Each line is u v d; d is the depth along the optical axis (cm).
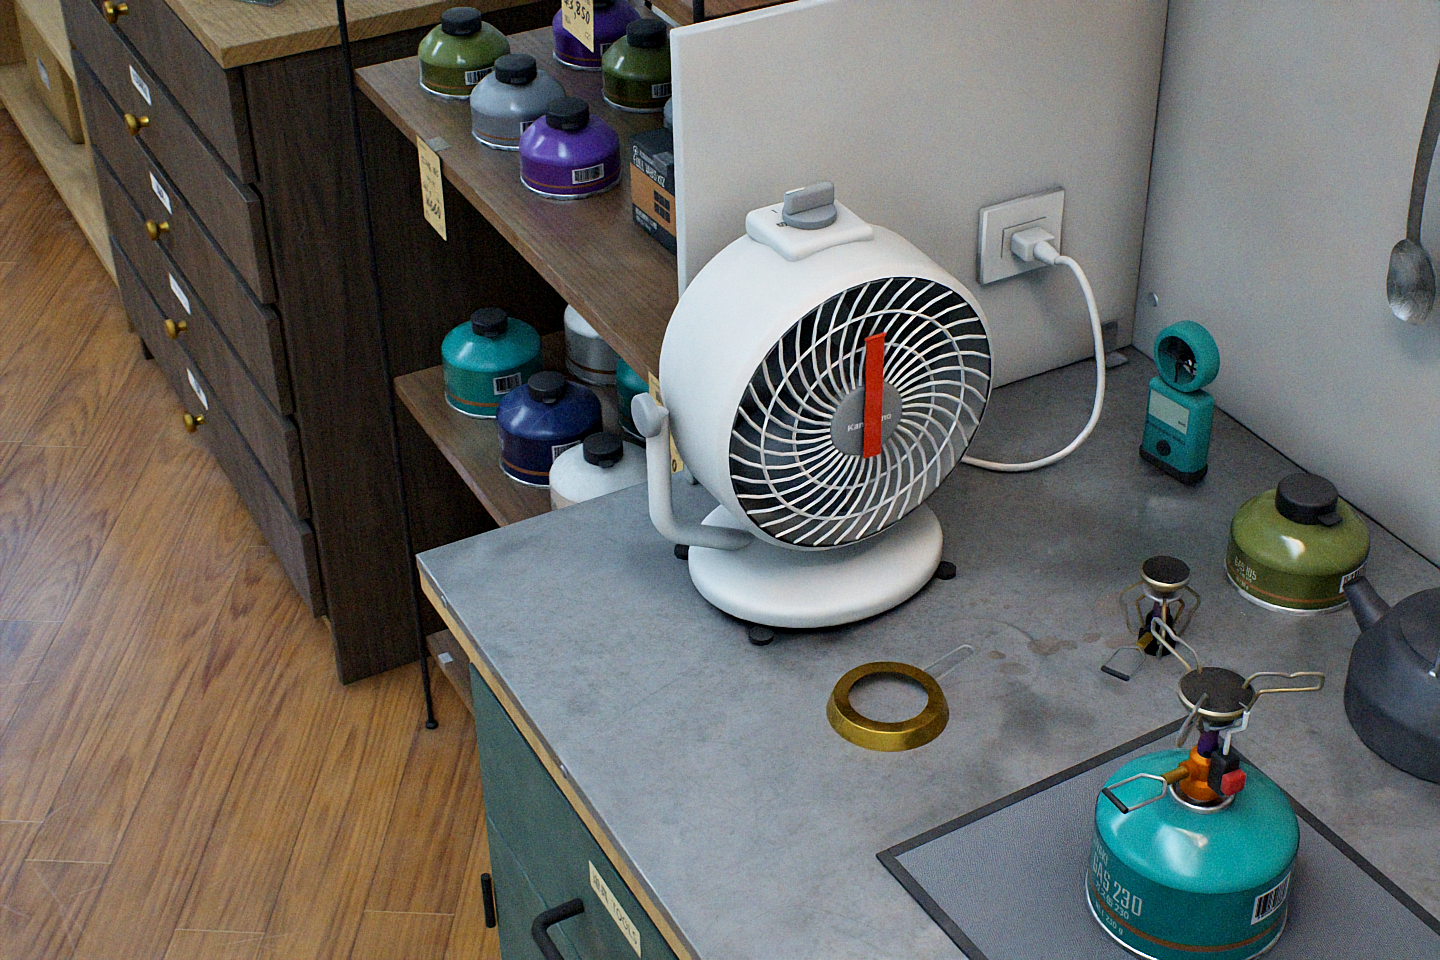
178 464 305.3
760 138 136.8
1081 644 133.9
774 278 124.6
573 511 147.1
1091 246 156.3
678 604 138.2
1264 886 108.3
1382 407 140.2
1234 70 143.8
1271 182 143.7
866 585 135.2
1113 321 161.2
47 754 254.2
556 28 206.6
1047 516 145.4
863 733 126.1
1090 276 157.8
